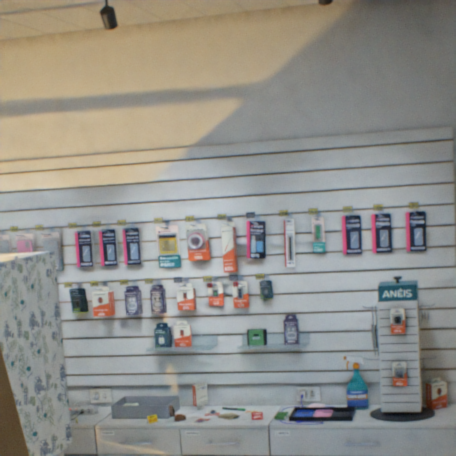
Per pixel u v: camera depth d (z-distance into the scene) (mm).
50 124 5279
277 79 4930
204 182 5095
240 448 4864
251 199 5046
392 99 4803
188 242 5080
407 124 4804
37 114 5289
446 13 4674
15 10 4467
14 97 5306
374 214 4886
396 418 4710
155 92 5102
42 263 4655
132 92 5133
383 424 4669
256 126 4996
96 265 5326
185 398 5339
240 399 5259
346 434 4713
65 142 5274
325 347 5075
